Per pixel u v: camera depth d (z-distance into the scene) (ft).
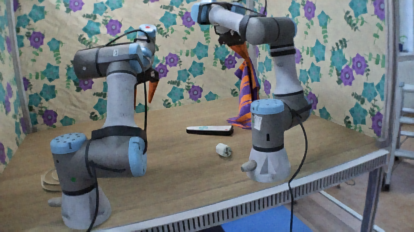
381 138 3.126
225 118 4.666
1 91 3.653
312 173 2.765
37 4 4.361
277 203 2.566
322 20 3.897
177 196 2.589
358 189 7.224
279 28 2.656
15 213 2.352
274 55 2.826
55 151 2.051
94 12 4.738
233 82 5.917
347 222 6.031
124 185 2.835
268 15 5.163
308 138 3.598
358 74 3.473
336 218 6.235
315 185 2.682
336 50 3.765
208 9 2.934
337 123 4.000
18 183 2.931
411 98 11.902
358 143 3.290
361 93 3.480
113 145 2.090
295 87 2.836
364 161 2.870
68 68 4.801
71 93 4.913
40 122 4.821
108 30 4.894
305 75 4.511
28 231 2.103
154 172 3.072
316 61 4.202
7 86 3.948
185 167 3.137
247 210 2.469
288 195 2.599
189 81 5.606
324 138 3.546
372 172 3.285
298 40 4.507
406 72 11.391
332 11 3.673
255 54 5.834
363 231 3.530
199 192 2.630
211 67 5.691
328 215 6.390
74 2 4.578
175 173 3.020
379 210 6.220
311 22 4.126
